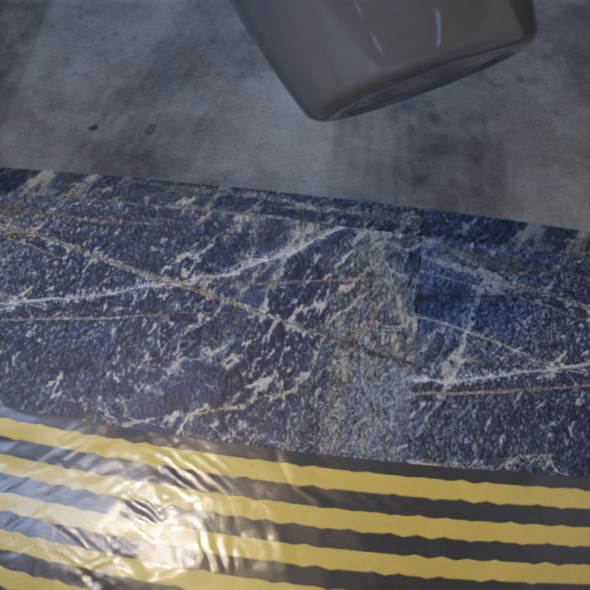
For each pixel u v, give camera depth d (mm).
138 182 969
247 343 860
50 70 2139
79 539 747
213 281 899
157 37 2198
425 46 458
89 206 951
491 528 756
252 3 503
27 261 911
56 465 786
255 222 939
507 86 2109
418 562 740
